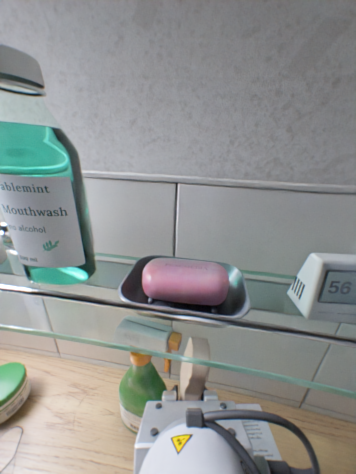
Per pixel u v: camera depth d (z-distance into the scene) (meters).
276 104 0.207
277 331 0.134
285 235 0.250
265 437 0.330
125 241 0.293
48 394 0.379
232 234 0.261
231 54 0.197
